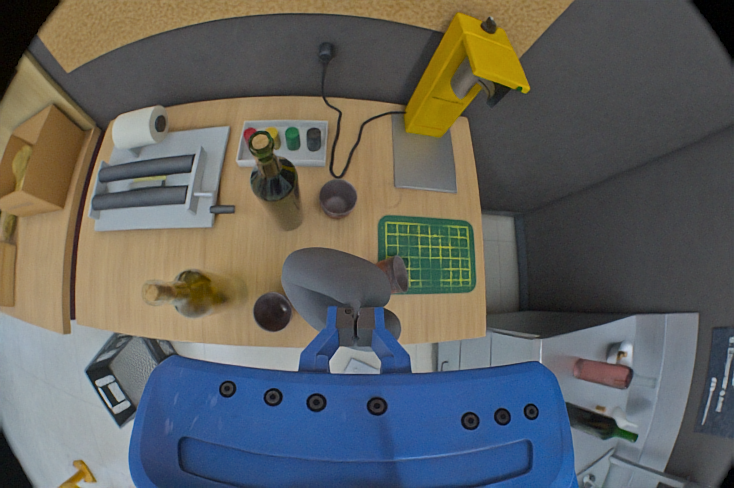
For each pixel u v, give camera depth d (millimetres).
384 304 258
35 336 853
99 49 223
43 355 864
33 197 272
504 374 110
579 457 658
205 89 507
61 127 317
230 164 540
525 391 102
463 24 307
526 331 806
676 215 598
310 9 334
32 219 359
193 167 463
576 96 507
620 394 731
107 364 1062
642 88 368
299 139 542
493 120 699
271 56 451
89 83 299
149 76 390
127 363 1116
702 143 398
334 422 91
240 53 421
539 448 81
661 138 526
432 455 82
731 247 333
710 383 350
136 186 447
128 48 277
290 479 73
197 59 400
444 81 431
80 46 176
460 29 313
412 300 590
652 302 724
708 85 186
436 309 599
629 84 380
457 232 628
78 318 402
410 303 588
